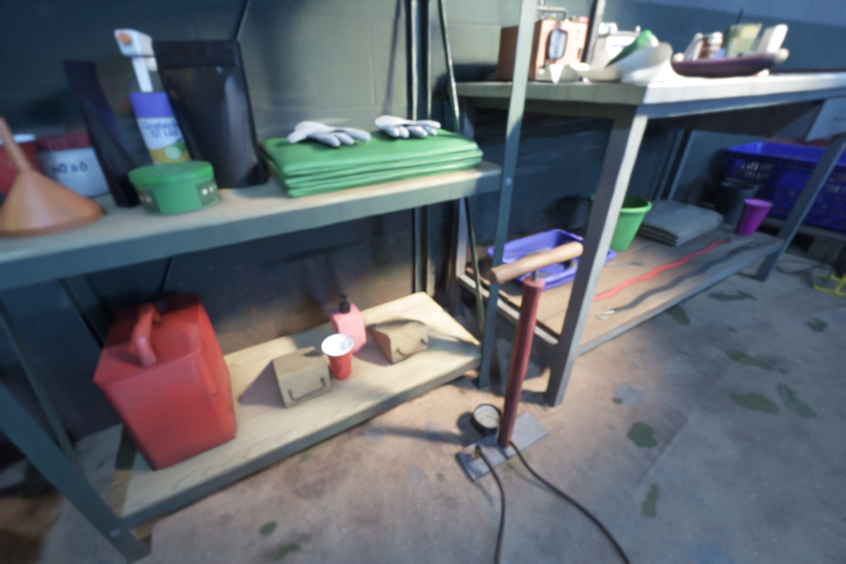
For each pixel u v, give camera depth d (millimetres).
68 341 843
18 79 628
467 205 945
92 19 640
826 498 790
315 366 856
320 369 865
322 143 696
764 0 1638
